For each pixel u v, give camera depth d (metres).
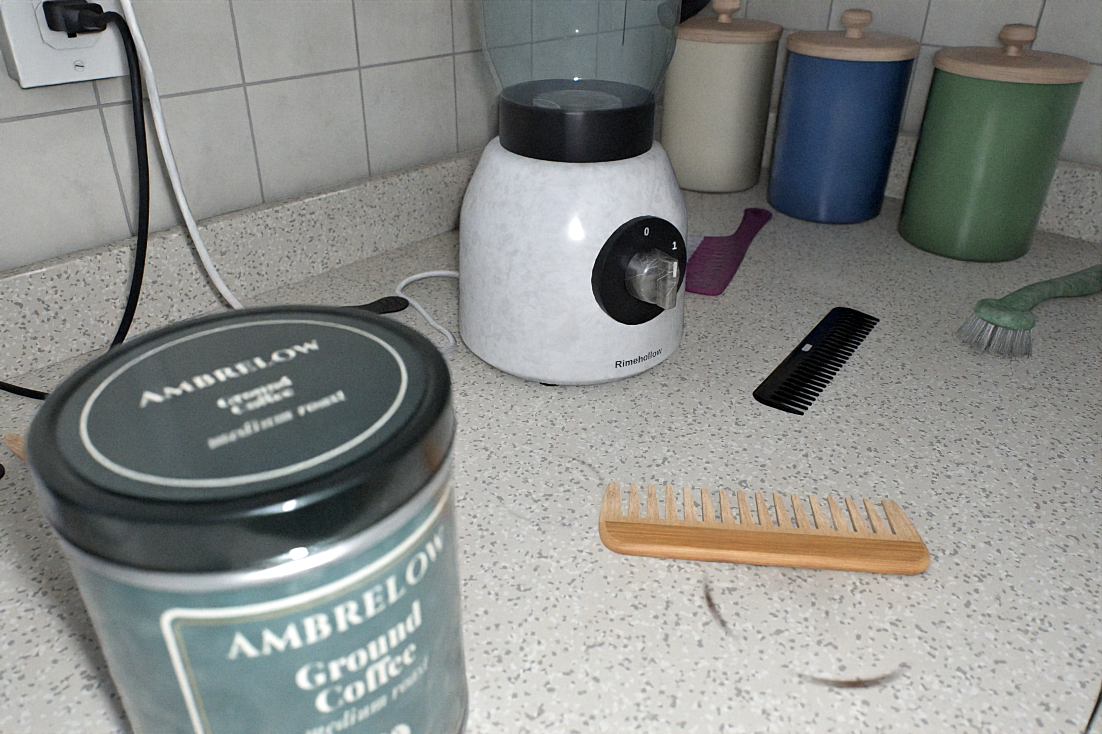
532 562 0.406
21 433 0.497
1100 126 0.787
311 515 0.208
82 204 0.563
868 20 0.792
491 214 0.516
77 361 0.575
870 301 0.684
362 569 0.228
